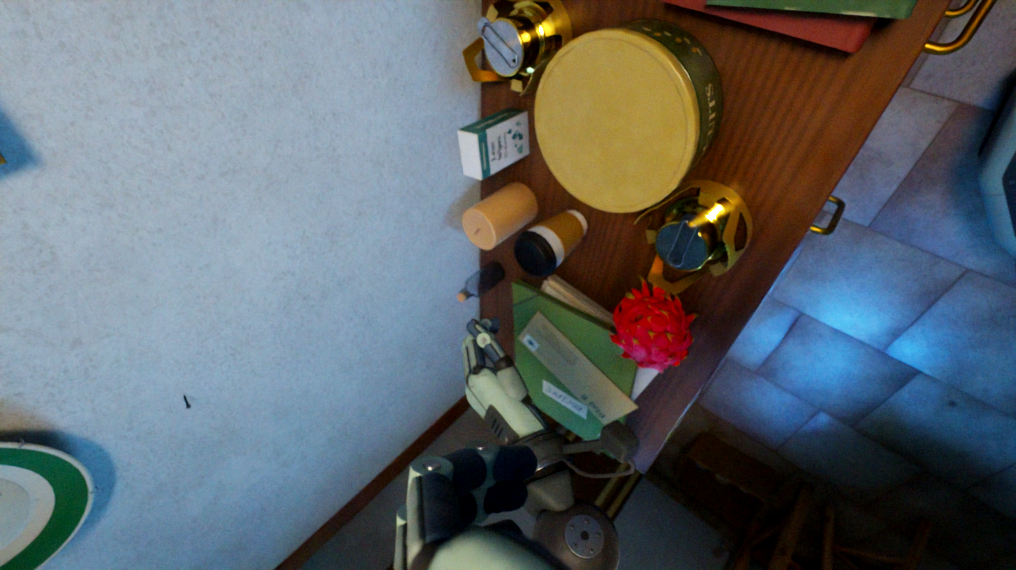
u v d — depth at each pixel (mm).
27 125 303
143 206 385
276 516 775
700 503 2190
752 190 442
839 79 350
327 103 471
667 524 2125
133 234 390
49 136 315
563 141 477
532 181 642
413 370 890
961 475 1258
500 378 403
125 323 421
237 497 670
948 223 992
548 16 460
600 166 462
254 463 662
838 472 1551
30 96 297
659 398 703
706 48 404
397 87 529
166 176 388
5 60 279
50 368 388
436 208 696
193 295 461
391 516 2118
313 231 539
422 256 729
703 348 590
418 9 498
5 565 423
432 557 89
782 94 382
